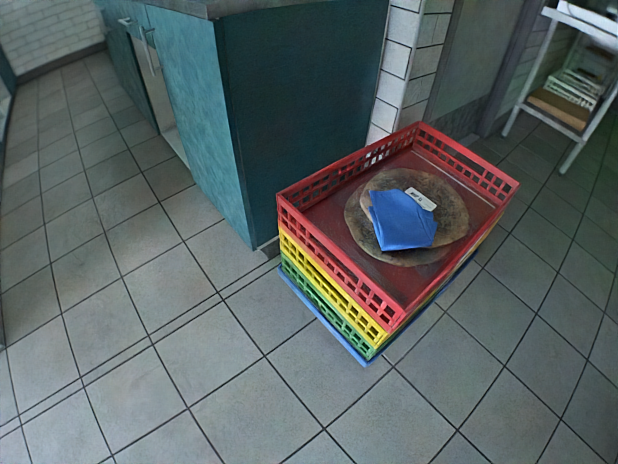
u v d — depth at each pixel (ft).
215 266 3.769
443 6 2.267
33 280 3.481
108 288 3.492
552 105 4.926
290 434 2.558
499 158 5.444
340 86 2.651
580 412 2.462
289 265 3.253
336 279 2.267
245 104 2.140
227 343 3.141
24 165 5.220
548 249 3.995
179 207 4.411
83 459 2.193
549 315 3.295
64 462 2.135
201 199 4.521
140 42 3.797
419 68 2.690
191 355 3.030
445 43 2.649
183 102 2.839
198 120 2.719
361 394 2.814
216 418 2.625
